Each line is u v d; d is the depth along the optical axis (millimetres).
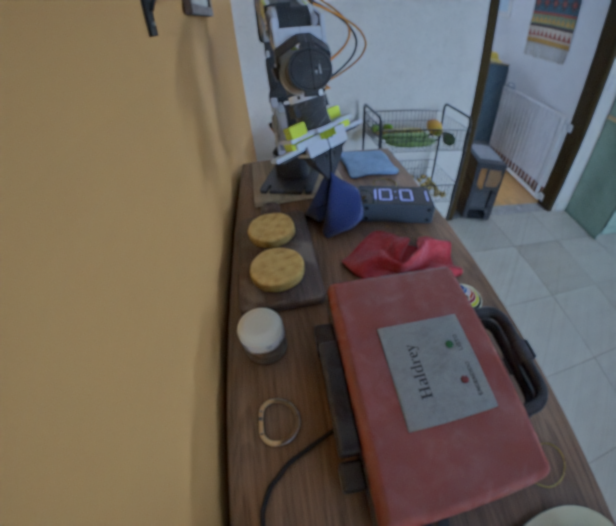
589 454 899
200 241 416
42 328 116
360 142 1532
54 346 122
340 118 479
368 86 1306
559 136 1743
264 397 372
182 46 368
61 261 137
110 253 189
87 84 157
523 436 230
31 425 95
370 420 260
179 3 344
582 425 990
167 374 250
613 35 1067
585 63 1431
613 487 780
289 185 686
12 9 83
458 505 200
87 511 109
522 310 1456
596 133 1570
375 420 260
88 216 165
